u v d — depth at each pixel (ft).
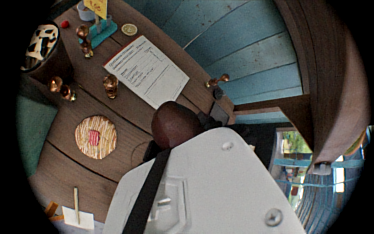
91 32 0.499
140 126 0.835
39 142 0.257
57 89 0.283
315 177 13.847
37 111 0.213
